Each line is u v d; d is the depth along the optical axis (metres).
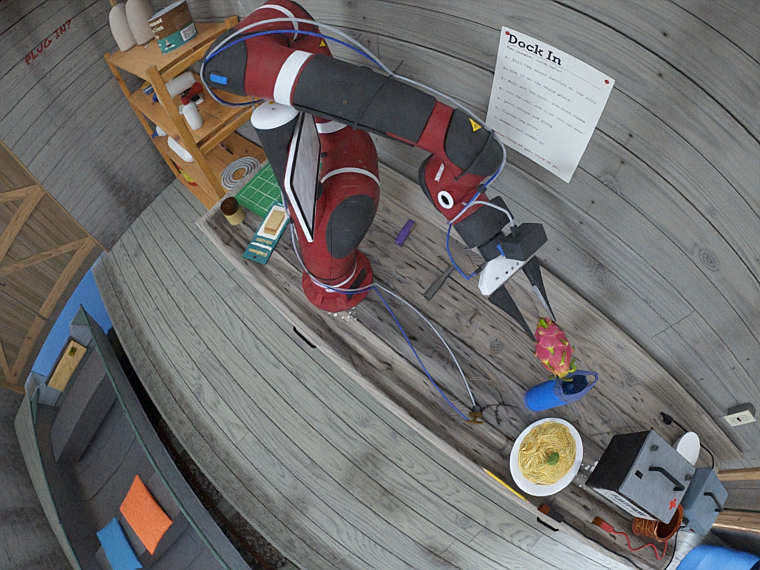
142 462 1.627
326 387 1.773
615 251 0.663
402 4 0.517
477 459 0.800
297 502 1.516
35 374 1.811
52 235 1.614
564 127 0.534
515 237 0.517
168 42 0.780
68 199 1.580
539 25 0.392
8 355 1.431
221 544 1.149
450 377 0.892
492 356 0.909
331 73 0.379
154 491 1.286
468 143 0.433
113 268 2.154
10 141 0.849
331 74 0.379
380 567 1.355
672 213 0.470
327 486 1.556
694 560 0.937
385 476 1.575
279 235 1.082
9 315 1.377
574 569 1.234
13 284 1.353
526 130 0.607
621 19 0.277
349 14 0.615
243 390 1.771
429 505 1.501
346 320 0.966
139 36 0.923
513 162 0.707
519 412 0.843
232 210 1.052
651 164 0.442
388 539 1.428
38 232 1.459
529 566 1.292
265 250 1.062
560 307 0.917
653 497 0.527
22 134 0.915
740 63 0.170
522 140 0.635
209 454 1.612
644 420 0.792
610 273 0.723
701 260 0.468
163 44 0.780
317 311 0.979
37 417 1.428
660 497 0.522
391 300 0.985
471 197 0.559
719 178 0.331
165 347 1.877
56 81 0.940
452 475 1.563
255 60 0.361
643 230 0.559
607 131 0.470
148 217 2.334
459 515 1.469
